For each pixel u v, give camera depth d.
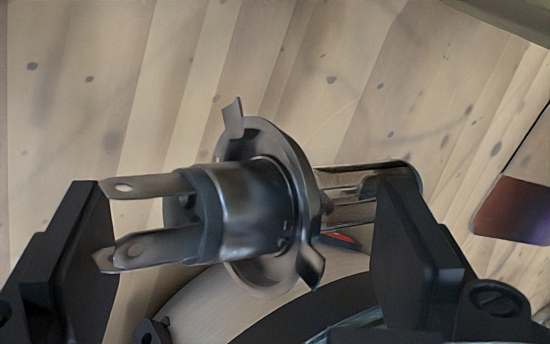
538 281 0.469
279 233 0.121
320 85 0.218
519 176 0.324
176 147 0.196
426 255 0.108
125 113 0.179
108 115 0.176
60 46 0.157
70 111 0.168
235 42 0.187
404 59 0.236
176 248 0.109
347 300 0.191
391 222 0.126
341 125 0.236
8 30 0.147
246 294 0.207
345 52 0.216
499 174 0.333
